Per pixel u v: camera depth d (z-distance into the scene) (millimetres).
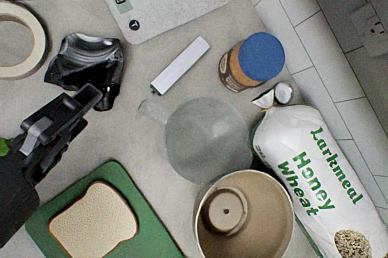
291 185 516
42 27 515
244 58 479
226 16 602
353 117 543
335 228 507
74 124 321
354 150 586
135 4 539
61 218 485
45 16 517
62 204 499
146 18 543
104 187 504
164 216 550
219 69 567
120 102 541
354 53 470
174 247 542
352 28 451
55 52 518
